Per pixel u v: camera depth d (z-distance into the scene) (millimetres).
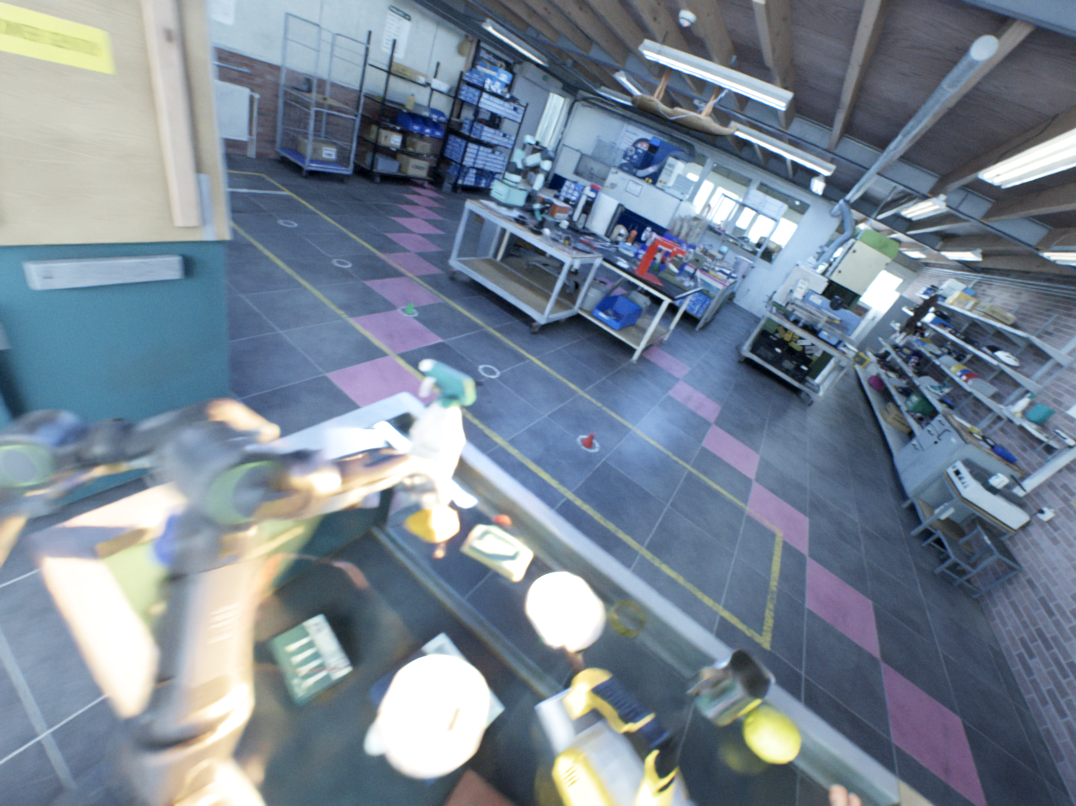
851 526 3313
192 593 292
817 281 5516
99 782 299
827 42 2722
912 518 3912
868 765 681
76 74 866
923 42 2183
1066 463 3106
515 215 3910
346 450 701
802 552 2770
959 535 3588
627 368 4090
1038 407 3612
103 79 906
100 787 296
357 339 2796
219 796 328
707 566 2326
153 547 541
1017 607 2813
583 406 3211
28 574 1143
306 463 365
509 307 4192
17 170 847
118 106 947
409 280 3839
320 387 2300
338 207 4735
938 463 3869
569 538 865
